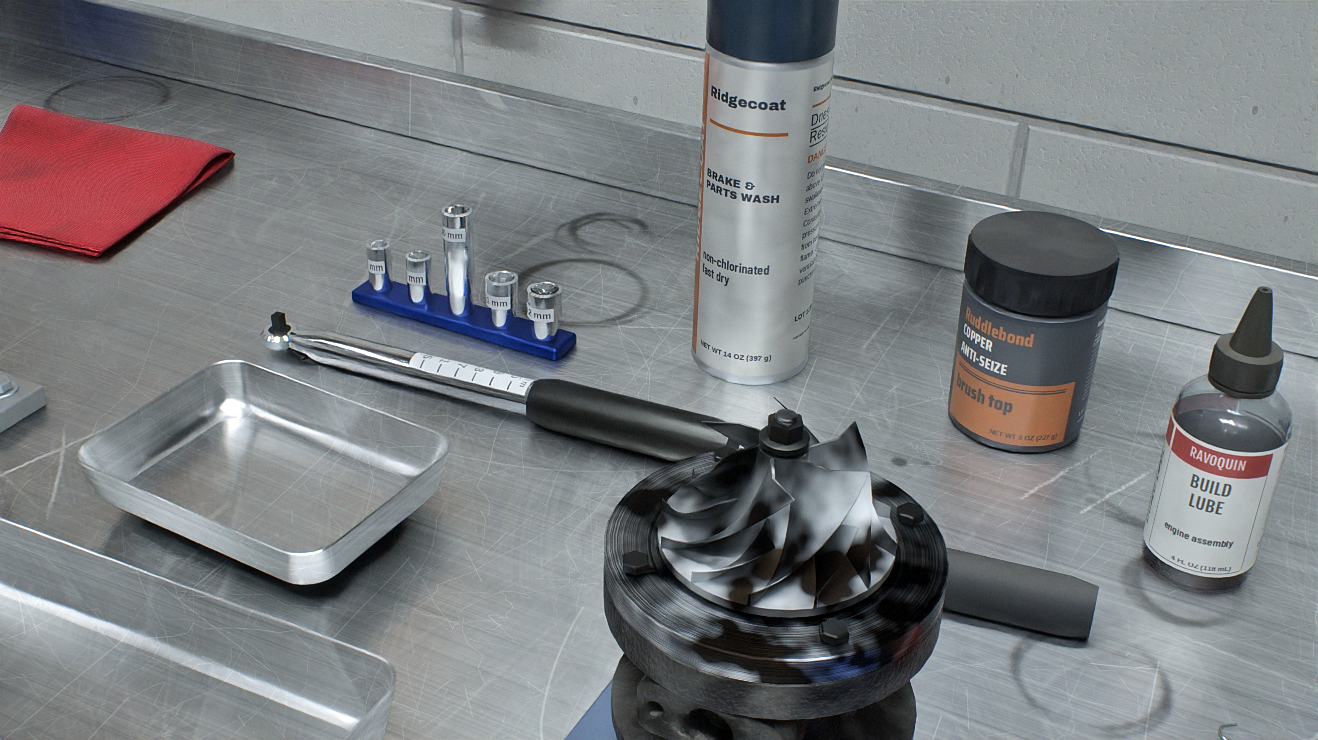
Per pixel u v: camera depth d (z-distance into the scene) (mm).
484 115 1096
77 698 637
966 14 931
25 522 740
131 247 980
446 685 653
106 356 869
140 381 848
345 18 1150
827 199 1000
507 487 773
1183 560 709
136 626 668
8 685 642
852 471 473
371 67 1123
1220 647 686
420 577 713
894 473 792
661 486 528
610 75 1066
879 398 852
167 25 1197
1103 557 738
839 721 512
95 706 633
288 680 641
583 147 1069
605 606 504
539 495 768
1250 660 679
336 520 729
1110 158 930
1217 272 903
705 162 813
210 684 646
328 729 626
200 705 635
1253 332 663
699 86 1038
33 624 675
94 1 1223
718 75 780
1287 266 888
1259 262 891
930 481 787
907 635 470
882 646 464
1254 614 705
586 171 1077
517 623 687
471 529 744
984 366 793
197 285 941
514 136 1092
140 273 952
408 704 643
